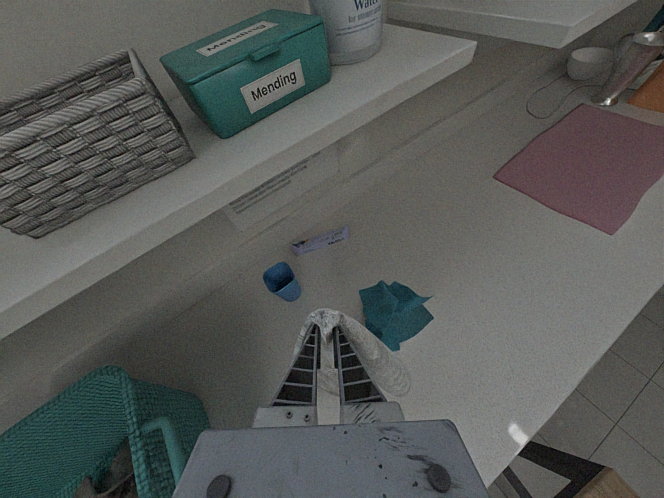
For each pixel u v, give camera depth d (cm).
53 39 22.9
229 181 19.7
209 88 19.4
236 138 22.9
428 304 49.8
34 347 43.3
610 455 93.3
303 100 24.8
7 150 14.9
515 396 39.3
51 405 31.4
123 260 18.8
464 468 6.6
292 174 51.3
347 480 6.3
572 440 97.6
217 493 6.0
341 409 9.7
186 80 18.5
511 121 76.5
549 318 44.6
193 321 56.8
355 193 67.8
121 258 18.6
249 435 7.4
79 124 15.9
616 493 39.1
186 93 22.1
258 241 57.5
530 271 49.9
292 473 6.5
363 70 26.3
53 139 15.7
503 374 41.2
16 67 22.7
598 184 58.0
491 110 81.3
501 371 41.5
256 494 6.1
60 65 24.2
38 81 24.0
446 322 47.3
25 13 21.1
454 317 47.6
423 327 47.4
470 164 69.3
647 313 116.9
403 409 40.9
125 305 49.1
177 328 56.5
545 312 45.3
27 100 20.5
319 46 22.7
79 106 15.3
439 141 75.7
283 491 6.1
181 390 44.1
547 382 39.6
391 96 23.8
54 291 17.2
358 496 6.0
